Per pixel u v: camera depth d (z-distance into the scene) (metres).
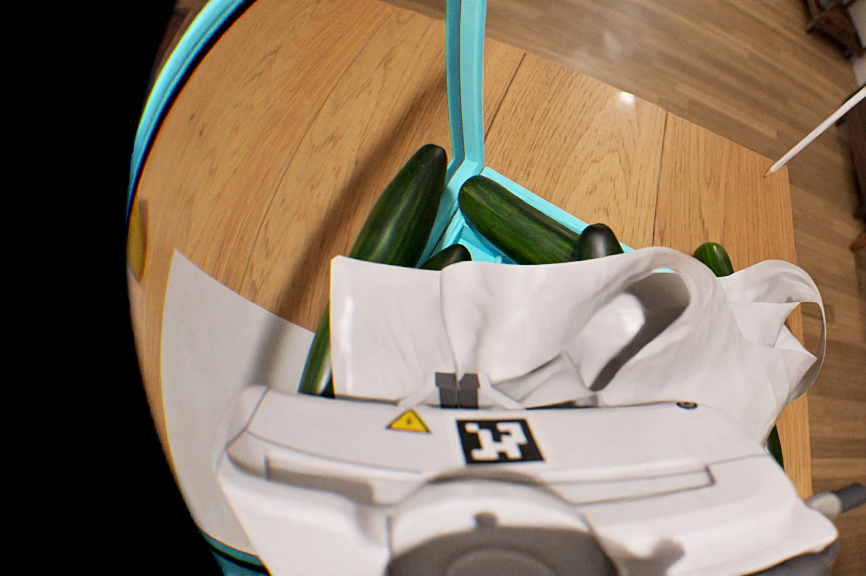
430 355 0.178
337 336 0.137
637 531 0.098
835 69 2.779
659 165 0.464
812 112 2.310
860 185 2.044
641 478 0.125
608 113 0.454
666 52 1.839
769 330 0.276
